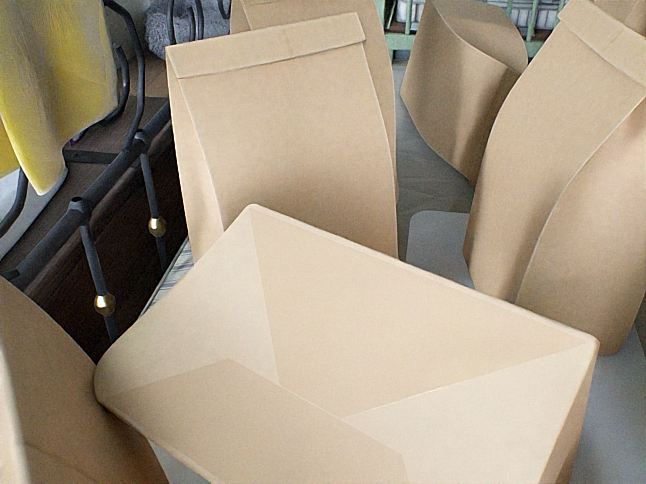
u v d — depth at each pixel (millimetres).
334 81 490
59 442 195
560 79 511
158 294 655
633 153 474
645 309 614
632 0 827
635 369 547
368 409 217
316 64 486
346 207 507
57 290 712
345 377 226
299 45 472
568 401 202
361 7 653
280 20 604
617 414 509
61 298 720
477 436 203
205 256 274
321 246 261
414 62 929
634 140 471
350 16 493
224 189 452
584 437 491
